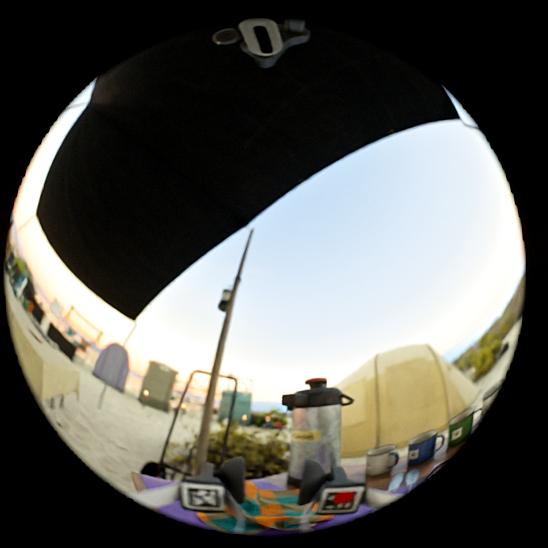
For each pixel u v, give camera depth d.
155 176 1.439
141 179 1.379
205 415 0.624
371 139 0.753
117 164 1.133
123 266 1.764
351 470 0.165
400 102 0.319
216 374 0.825
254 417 6.603
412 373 1.433
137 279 1.967
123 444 0.501
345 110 0.601
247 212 1.886
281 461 1.100
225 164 1.292
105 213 1.312
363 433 1.267
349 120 0.665
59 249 1.180
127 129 0.913
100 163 0.990
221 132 0.955
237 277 1.431
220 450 0.988
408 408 1.056
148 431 1.323
